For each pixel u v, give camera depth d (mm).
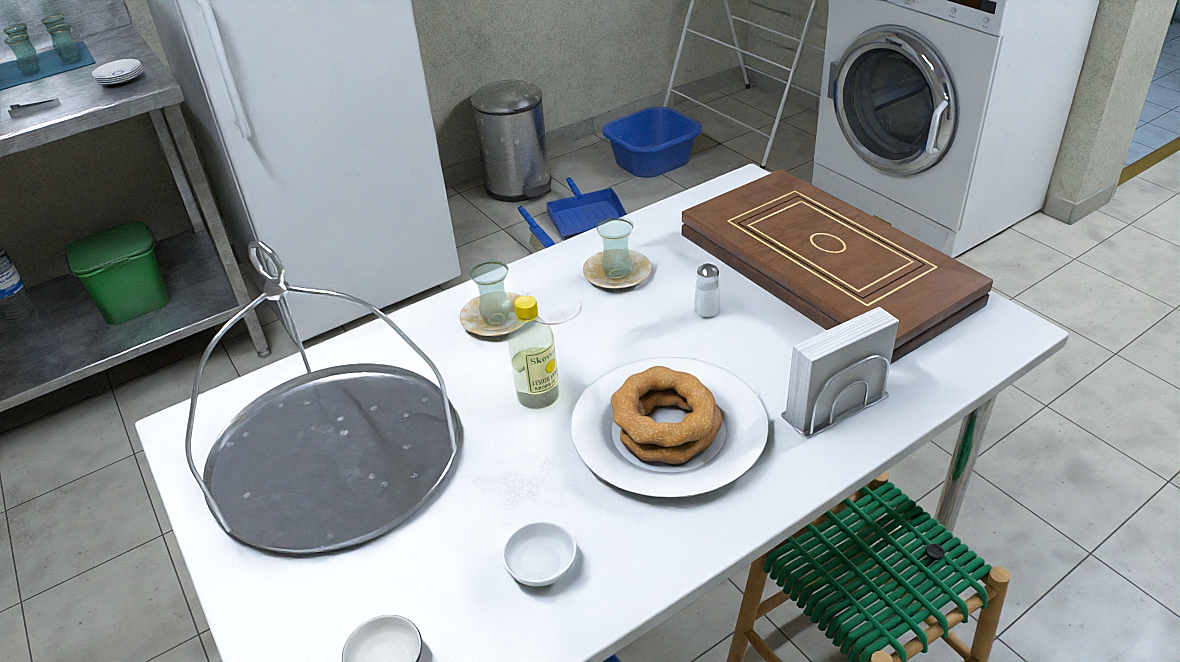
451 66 3023
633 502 1062
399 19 2181
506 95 2941
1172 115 3399
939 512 1531
